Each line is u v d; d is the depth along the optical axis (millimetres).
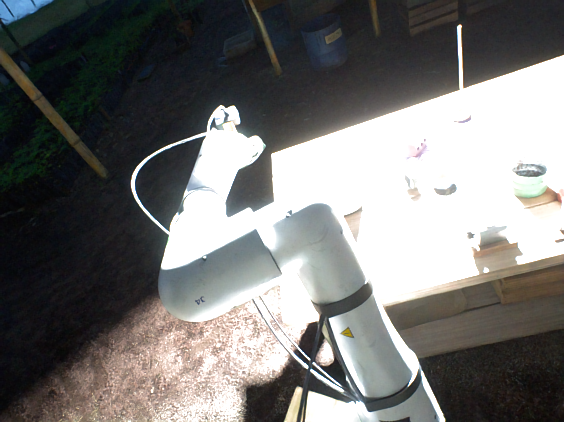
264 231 522
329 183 1060
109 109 4984
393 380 575
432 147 1185
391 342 582
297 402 931
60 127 3313
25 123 5729
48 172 3870
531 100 1182
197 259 513
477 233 850
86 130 4369
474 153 1104
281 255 521
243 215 541
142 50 6564
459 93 1337
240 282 511
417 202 1052
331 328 560
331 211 531
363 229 1051
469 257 880
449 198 1021
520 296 1309
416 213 1026
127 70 5878
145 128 4263
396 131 1306
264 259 508
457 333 1350
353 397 609
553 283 1273
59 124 3296
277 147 3014
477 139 1141
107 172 3711
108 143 4313
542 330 1264
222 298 515
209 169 898
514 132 1107
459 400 1377
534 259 823
